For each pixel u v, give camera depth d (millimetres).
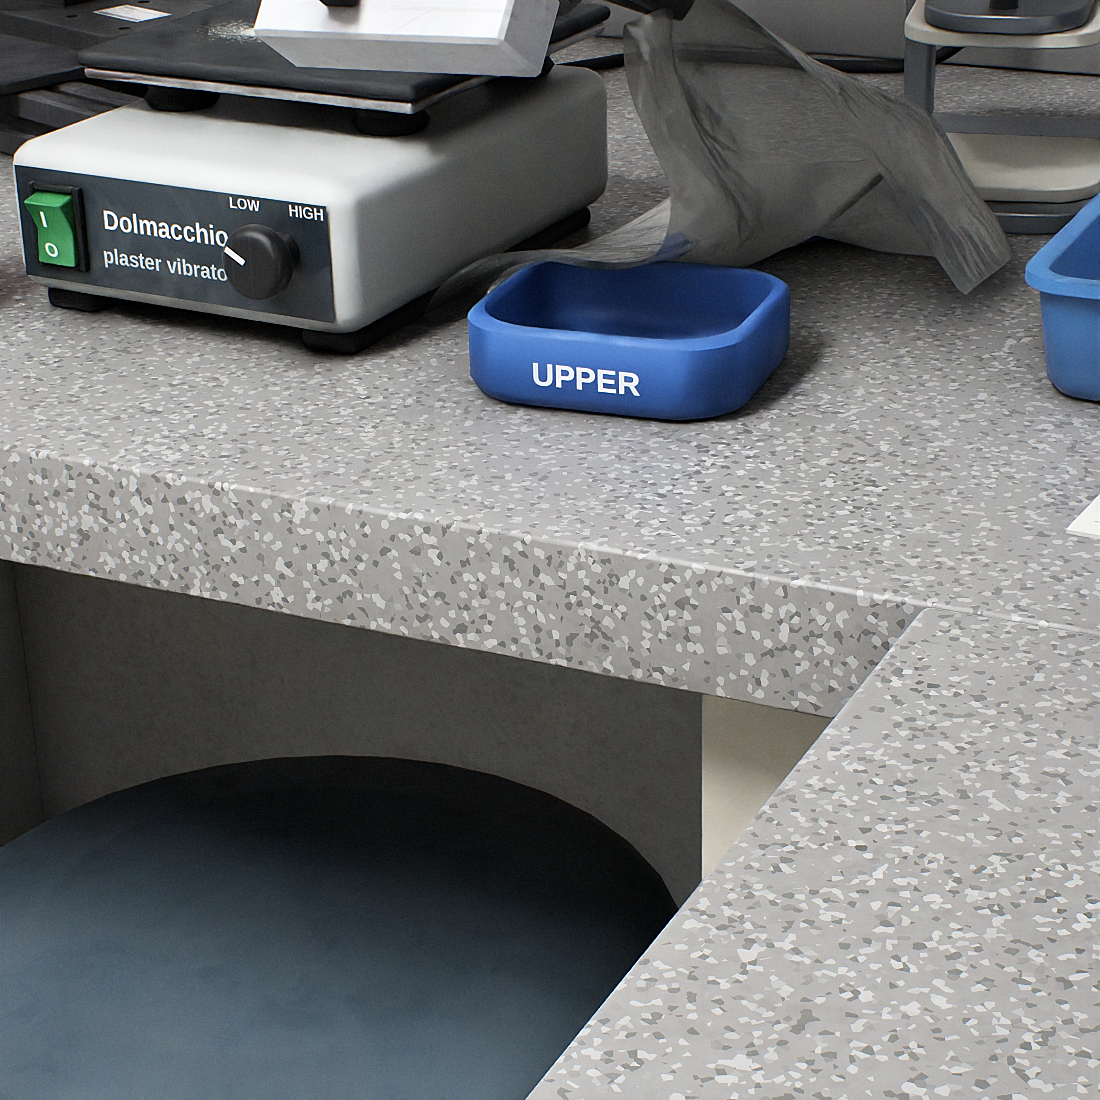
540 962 969
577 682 1473
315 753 1582
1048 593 671
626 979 509
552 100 940
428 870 1029
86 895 1019
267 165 851
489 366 807
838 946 518
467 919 995
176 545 774
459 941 981
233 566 767
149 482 769
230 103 932
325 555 750
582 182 968
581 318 869
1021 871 543
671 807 1477
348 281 840
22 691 1663
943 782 579
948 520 717
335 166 847
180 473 765
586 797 1501
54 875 1037
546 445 779
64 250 885
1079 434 776
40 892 1025
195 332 887
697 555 700
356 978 958
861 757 591
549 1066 919
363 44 747
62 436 797
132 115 919
